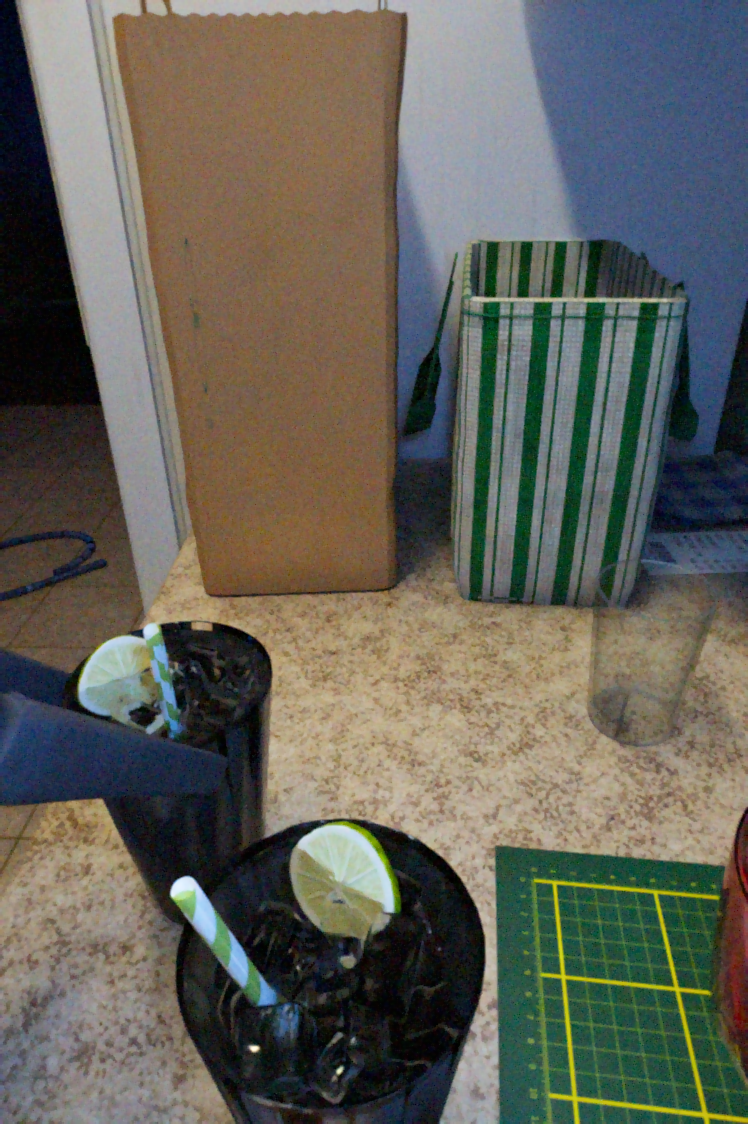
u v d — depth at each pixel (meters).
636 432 0.526
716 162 0.751
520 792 0.442
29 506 2.945
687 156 0.749
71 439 3.590
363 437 0.571
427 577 0.656
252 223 0.498
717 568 0.659
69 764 0.218
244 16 0.444
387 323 0.529
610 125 0.738
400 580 0.653
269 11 0.700
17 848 1.527
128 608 2.296
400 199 0.776
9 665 0.305
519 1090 0.303
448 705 0.510
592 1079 0.306
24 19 0.713
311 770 0.460
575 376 0.512
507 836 0.415
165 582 0.658
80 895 0.387
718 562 0.668
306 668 0.548
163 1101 0.304
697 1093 0.300
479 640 0.574
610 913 0.370
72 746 0.217
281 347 0.542
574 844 0.409
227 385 0.548
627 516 0.560
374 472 0.585
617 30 0.700
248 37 0.449
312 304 0.524
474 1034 0.324
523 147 0.749
